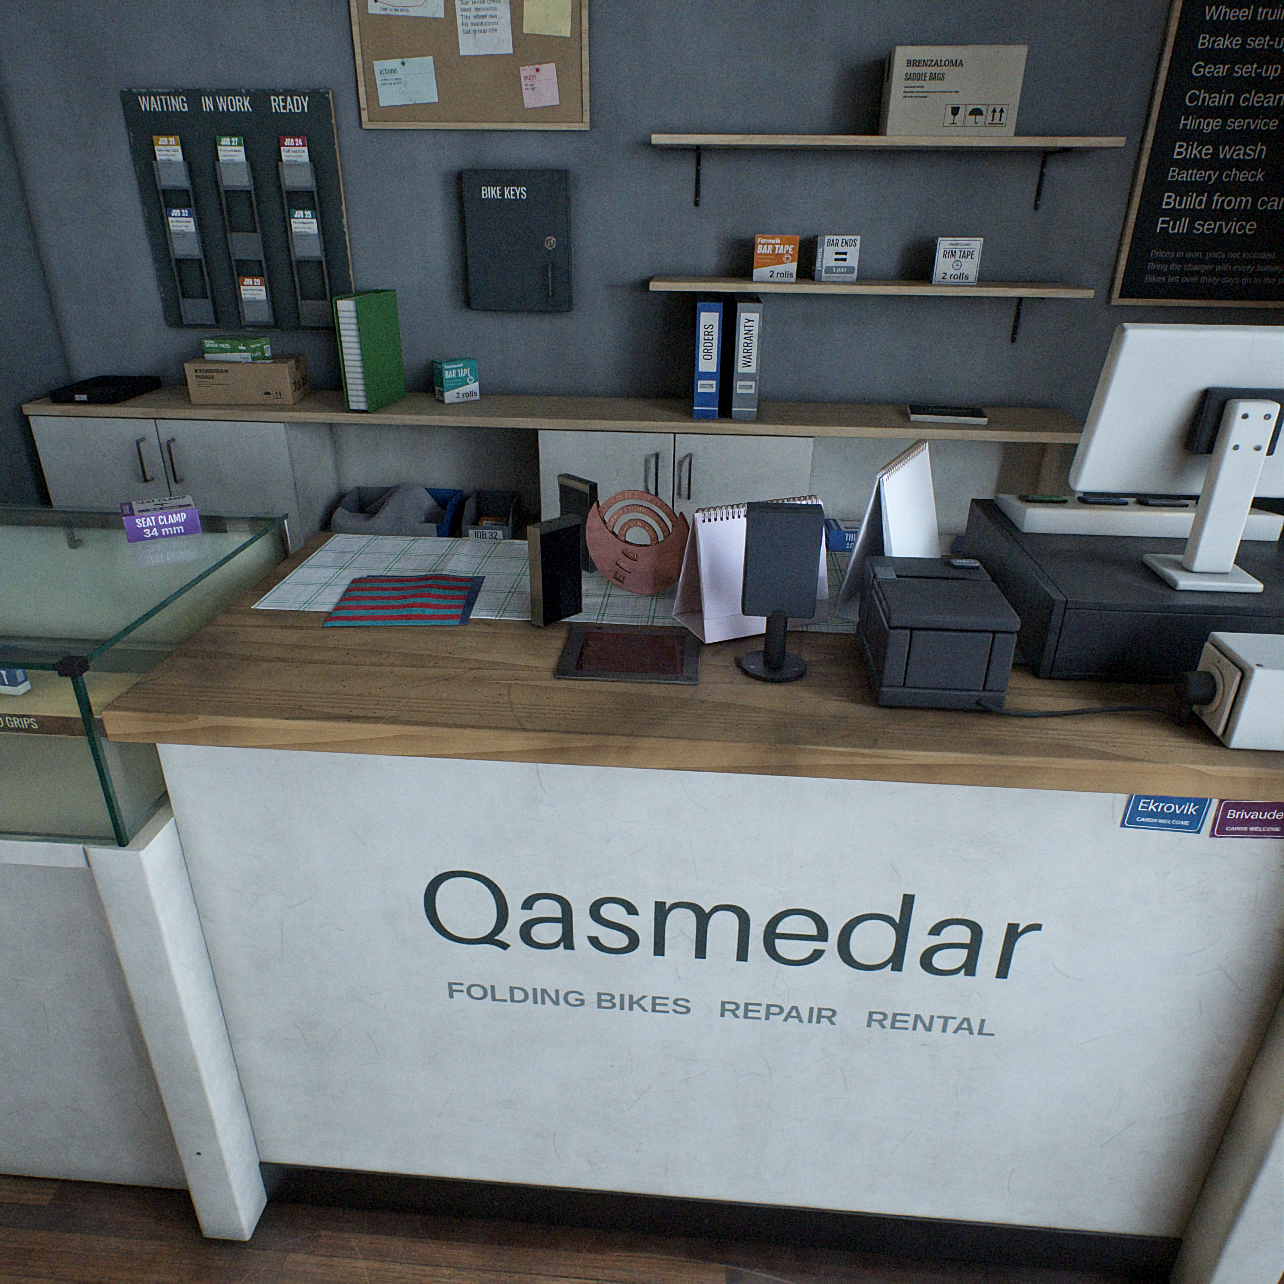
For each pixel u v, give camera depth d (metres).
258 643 1.188
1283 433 1.084
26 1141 1.496
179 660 1.143
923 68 2.339
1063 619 1.084
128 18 2.620
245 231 2.821
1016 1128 1.305
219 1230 1.440
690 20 2.517
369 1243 1.445
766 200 2.689
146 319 2.976
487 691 1.078
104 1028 1.367
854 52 2.518
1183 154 2.545
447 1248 1.439
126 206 2.835
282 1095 1.399
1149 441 1.104
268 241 2.828
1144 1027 1.208
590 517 1.326
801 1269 1.416
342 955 1.266
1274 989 1.164
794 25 2.503
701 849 1.142
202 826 1.189
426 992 1.283
